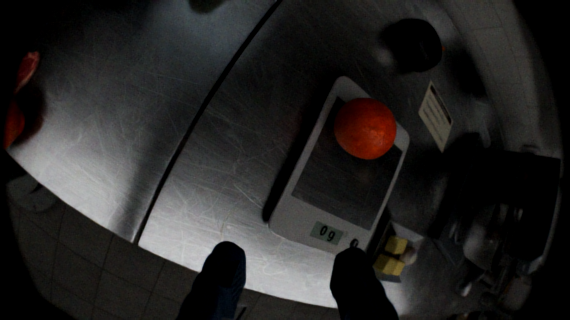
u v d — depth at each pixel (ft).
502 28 1.151
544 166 1.299
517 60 1.270
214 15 0.970
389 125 0.947
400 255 1.647
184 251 1.032
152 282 3.668
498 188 1.760
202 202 1.050
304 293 1.342
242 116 1.086
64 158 0.757
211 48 0.989
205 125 1.023
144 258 3.593
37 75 0.631
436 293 2.198
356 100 1.012
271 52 1.106
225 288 0.384
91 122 0.804
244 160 1.112
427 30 1.404
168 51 0.912
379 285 0.404
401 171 1.567
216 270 0.438
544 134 1.583
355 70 1.319
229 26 1.007
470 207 1.907
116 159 0.872
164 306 3.778
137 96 0.883
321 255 1.355
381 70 1.406
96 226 3.189
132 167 0.906
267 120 1.137
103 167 0.848
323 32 1.210
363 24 1.319
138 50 0.854
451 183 1.932
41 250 2.616
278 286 1.260
